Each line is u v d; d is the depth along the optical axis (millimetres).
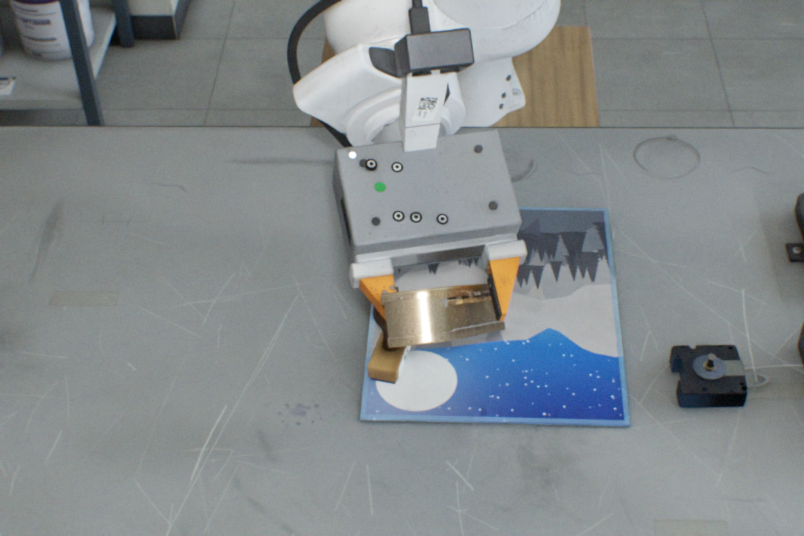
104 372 1110
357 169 878
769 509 989
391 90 886
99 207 1274
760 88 2982
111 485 1019
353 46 856
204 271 1202
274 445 1046
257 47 3153
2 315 1164
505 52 958
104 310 1166
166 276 1198
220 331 1143
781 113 2909
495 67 1653
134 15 3143
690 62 3067
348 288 1181
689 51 3102
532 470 1022
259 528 986
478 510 994
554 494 1004
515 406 1067
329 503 1002
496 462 1028
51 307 1170
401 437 1049
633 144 1332
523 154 1323
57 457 1041
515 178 1295
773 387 1081
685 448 1035
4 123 2941
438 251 877
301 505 1001
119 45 3172
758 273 1185
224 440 1051
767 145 1326
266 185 1294
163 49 3155
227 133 1360
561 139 1341
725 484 1008
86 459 1039
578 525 982
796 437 1041
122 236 1241
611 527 980
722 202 1260
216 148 1341
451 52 785
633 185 1283
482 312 875
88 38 2973
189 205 1274
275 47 3151
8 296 1182
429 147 890
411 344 793
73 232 1247
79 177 1310
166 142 1351
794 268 1189
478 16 914
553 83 1758
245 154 1333
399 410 1066
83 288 1188
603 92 2983
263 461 1034
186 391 1091
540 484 1011
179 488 1016
